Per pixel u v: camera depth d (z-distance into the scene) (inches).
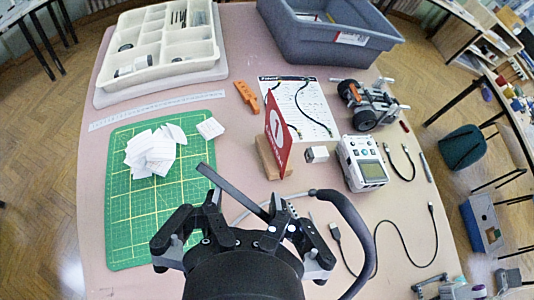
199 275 4.58
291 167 15.92
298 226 8.18
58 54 28.46
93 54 33.32
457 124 66.35
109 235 13.07
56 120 31.46
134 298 13.51
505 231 68.29
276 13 13.89
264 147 15.53
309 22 12.19
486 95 76.25
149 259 13.84
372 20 16.28
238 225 15.74
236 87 16.15
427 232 20.18
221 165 15.65
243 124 16.26
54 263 32.31
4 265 27.16
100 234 12.97
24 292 29.21
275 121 12.53
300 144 17.41
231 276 4.35
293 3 18.22
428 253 20.01
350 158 16.33
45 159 31.13
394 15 68.32
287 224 7.76
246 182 16.07
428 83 65.02
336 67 19.32
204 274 4.52
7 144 25.72
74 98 32.80
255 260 4.74
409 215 19.72
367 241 3.04
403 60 63.02
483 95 78.12
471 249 60.80
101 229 13.00
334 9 18.85
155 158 12.76
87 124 12.50
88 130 12.53
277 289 4.50
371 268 3.64
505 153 76.40
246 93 15.84
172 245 6.05
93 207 12.83
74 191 34.08
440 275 19.89
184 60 14.50
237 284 4.23
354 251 17.92
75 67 31.74
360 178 16.24
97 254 12.85
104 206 12.99
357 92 16.15
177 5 13.51
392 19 67.55
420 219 20.06
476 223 55.96
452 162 58.56
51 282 31.88
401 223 19.38
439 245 20.51
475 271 60.67
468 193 62.91
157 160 12.87
